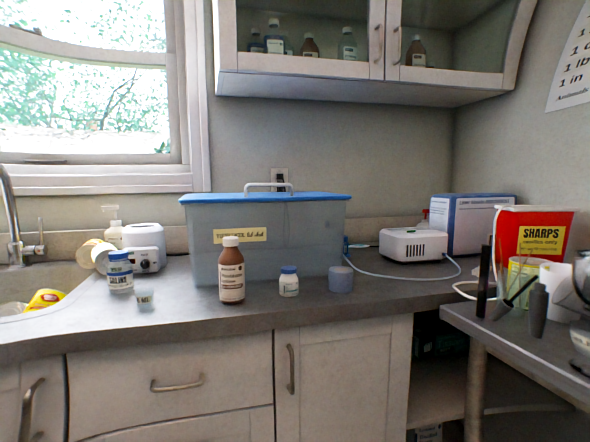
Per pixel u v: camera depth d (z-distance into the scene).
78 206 1.131
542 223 0.905
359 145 1.345
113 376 0.641
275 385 0.724
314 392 0.754
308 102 1.269
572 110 0.997
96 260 0.914
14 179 1.068
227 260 0.698
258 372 0.714
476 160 1.325
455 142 1.434
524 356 0.528
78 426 0.640
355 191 1.370
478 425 0.700
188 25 1.121
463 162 1.395
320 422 0.770
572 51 1.013
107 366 0.636
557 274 0.607
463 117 1.379
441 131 1.426
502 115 1.196
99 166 1.182
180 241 1.196
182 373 0.674
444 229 1.080
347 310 0.711
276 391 0.726
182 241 1.197
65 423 0.635
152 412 0.671
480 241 1.104
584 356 0.529
